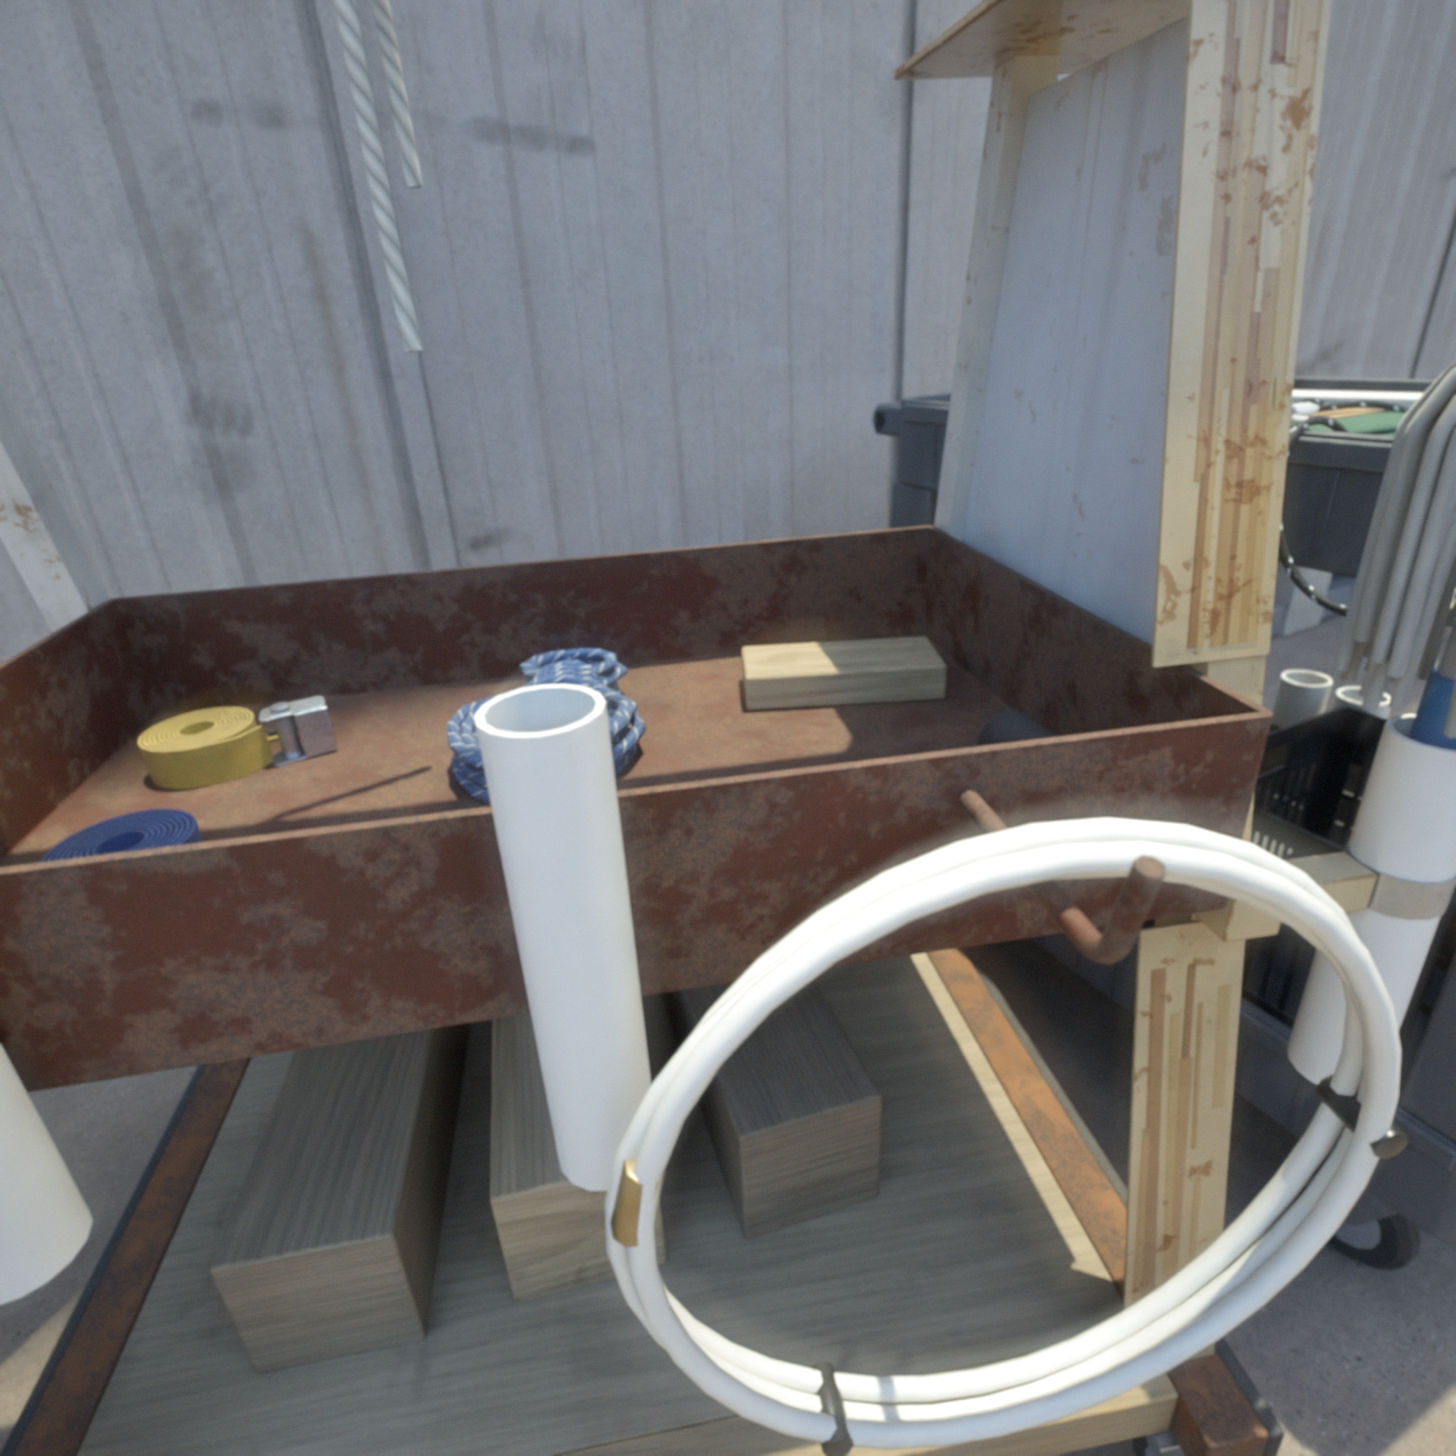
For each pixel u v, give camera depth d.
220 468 1.171
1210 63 0.476
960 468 0.917
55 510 0.821
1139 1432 0.711
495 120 1.177
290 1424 0.713
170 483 1.153
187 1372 0.754
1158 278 0.600
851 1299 0.776
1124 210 0.628
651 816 0.476
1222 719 0.511
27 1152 0.455
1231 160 0.489
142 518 1.150
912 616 1.034
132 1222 0.882
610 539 1.480
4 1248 0.452
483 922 0.487
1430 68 2.060
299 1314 0.724
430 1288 0.794
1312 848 0.899
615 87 1.244
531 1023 0.907
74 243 1.028
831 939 0.389
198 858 0.444
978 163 1.570
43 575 0.827
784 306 1.472
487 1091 1.007
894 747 0.783
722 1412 0.703
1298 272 0.511
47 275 1.026
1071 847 0.394
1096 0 0.594
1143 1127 0.653
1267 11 0.473
